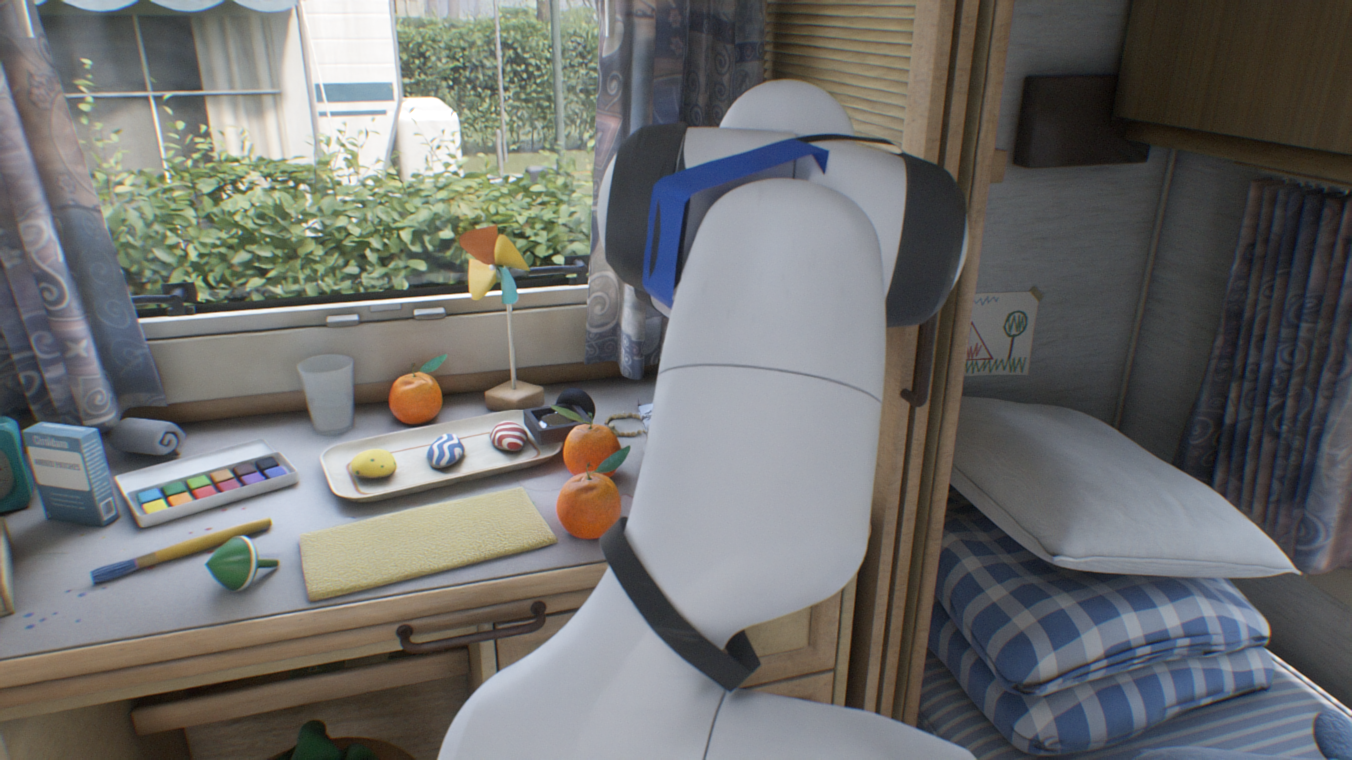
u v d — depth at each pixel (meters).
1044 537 1.067
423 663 1.266
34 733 0.889
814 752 0.380
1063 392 1.681
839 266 0.422
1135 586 1.150
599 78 1.160
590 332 1.293
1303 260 1.244
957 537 1.261
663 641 0.385
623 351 1.263
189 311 1.213
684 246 0.505
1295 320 1.279
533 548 0.946
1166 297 1.602
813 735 0.388
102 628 0.827
